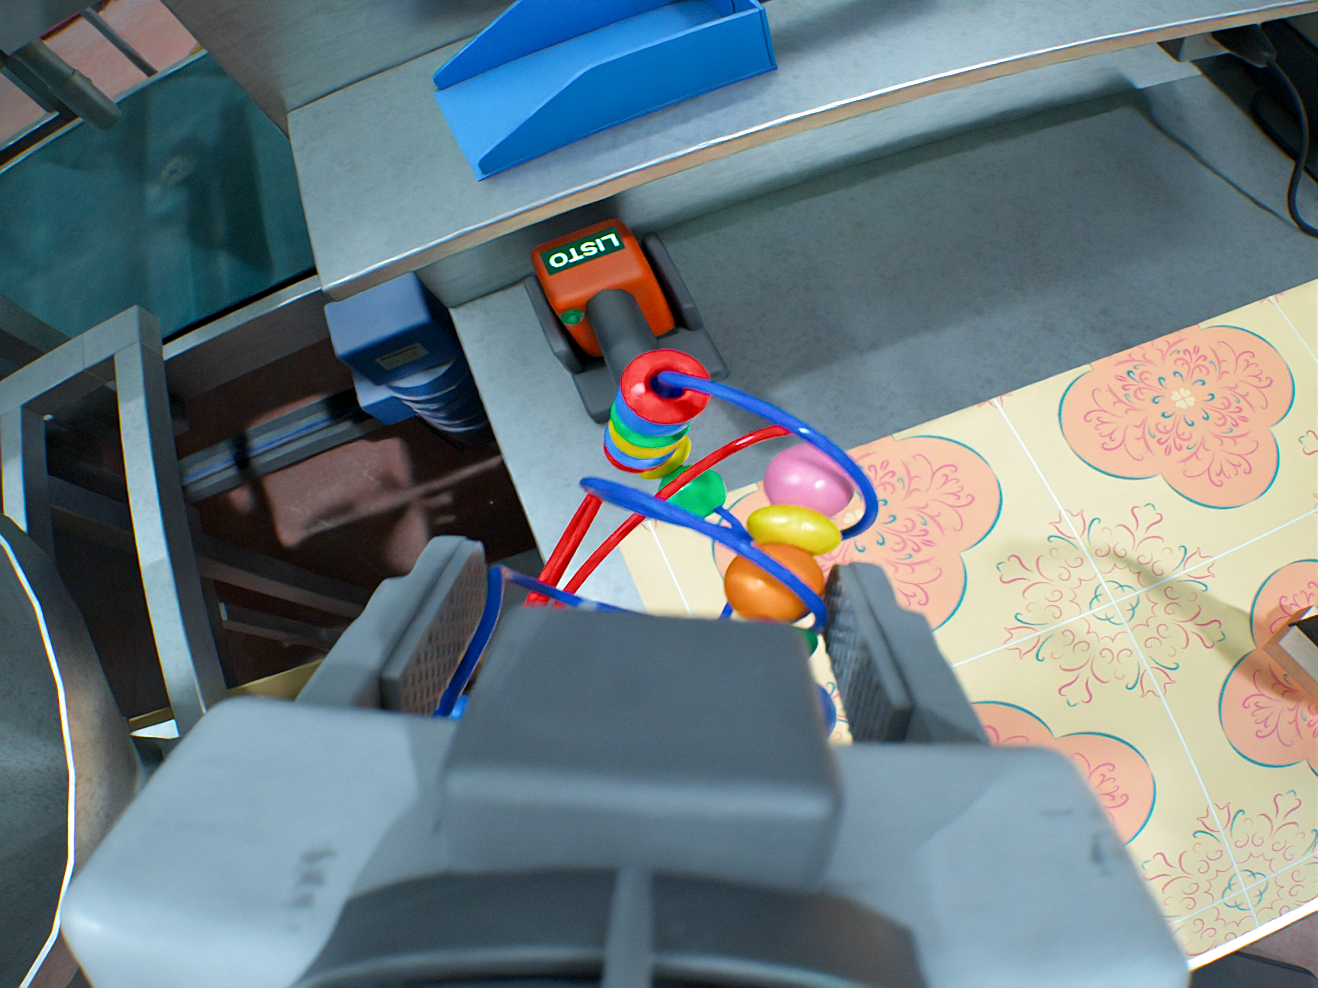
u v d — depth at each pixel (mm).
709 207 697
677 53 378
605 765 70
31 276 1082
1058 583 558
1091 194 652
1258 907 450
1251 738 494
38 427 614
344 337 923
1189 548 547
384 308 926
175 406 1028
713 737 75
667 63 382
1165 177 646
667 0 434
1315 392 562
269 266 977
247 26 398
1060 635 546
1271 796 477
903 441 611
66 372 598
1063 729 525
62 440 980
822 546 197
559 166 410
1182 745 504
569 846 70
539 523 640
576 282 569
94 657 319
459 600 179
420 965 61
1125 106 677
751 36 381
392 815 89
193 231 1029
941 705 139
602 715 78
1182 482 563
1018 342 621
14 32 660
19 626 418
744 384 649
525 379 683
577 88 379
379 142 441
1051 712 530
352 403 1486
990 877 83
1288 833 464
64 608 319
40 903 359
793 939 65
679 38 369
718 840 69
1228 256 613
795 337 654
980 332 629
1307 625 475
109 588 966
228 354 1001
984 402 610
